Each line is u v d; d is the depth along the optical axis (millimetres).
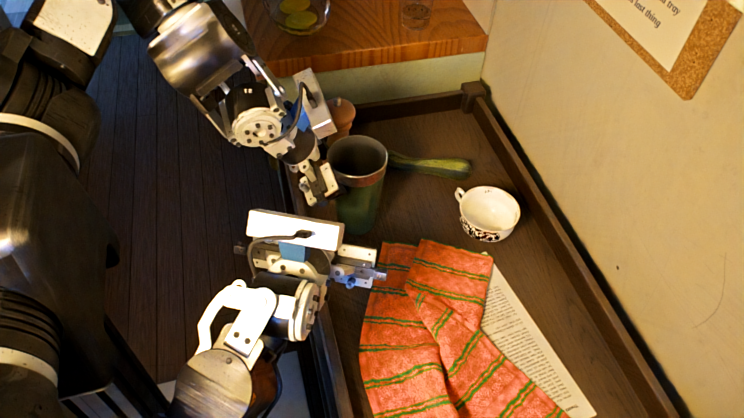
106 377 397
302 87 594
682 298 680
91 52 488
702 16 560
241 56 577
